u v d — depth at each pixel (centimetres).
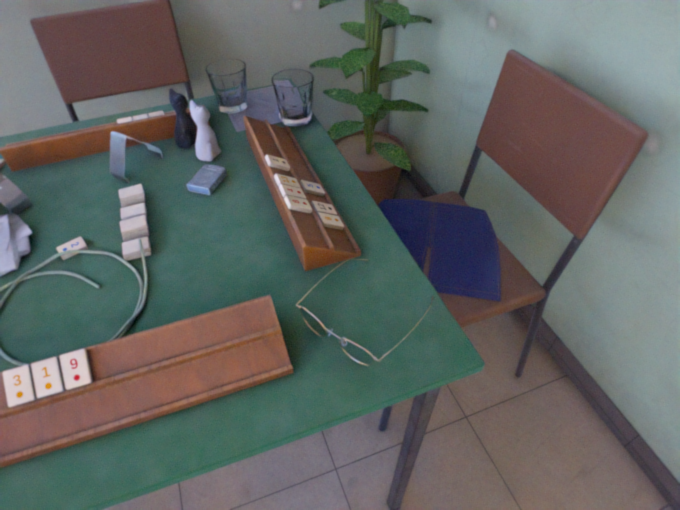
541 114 93.2
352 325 59.3
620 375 114.1
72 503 44.3
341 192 79.1
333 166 84.7
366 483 113.9
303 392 52.7
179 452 47.9
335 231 69.8
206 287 64.2
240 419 50.5
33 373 48.7
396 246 69.5
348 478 114.8
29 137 94.4
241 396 52.4
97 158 88.0
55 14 134.5
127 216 73.0
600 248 109.9
